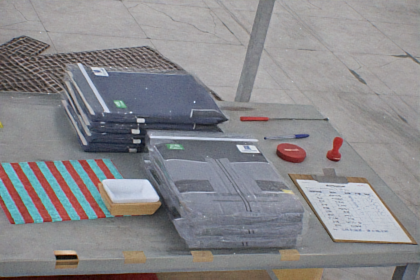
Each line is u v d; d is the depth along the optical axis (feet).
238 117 9.646
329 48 19.375
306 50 18.999
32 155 8.136
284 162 8.996
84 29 17.543
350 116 16.616
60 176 7.901
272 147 9.218
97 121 8.251
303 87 17.311
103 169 8.148
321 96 17.122
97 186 7.889
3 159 7.979
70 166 8.077
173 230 7.575
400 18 22.114
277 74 17.592
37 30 17.045
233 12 20.065
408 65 19.472
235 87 16.673
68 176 7.928
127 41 17.472
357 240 8.011
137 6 19.177
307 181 8.736
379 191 8.885
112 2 19.078
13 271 6.834
